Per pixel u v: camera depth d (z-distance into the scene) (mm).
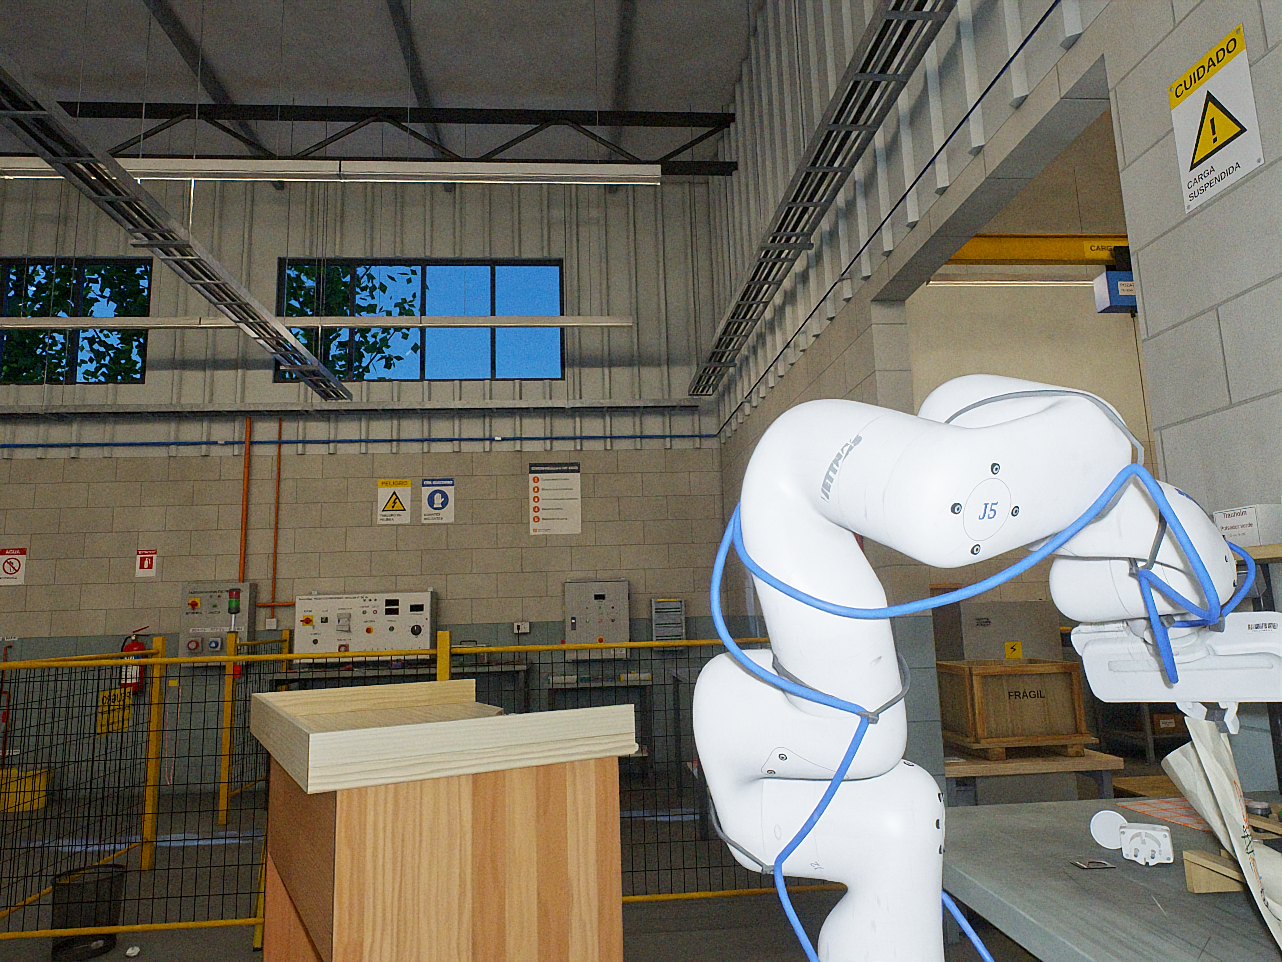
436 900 1483
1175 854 1164
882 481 506
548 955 1564
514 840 1566
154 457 6834
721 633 577
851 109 3049
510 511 6985
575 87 6155
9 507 6684
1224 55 1619
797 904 3636
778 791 671
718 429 7237
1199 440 1703
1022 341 7589
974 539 493
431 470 6990
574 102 6335
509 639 6816
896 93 2966
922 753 3267
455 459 7020
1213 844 1205
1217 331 1651
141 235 3900
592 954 1604
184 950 3334
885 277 3381
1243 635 790
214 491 6827
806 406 594
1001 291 7653
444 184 7273
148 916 3739
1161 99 1795
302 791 1748
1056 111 2218
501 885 1542
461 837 1521
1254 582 833
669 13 5423
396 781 1460
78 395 6838
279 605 6684
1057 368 7572
